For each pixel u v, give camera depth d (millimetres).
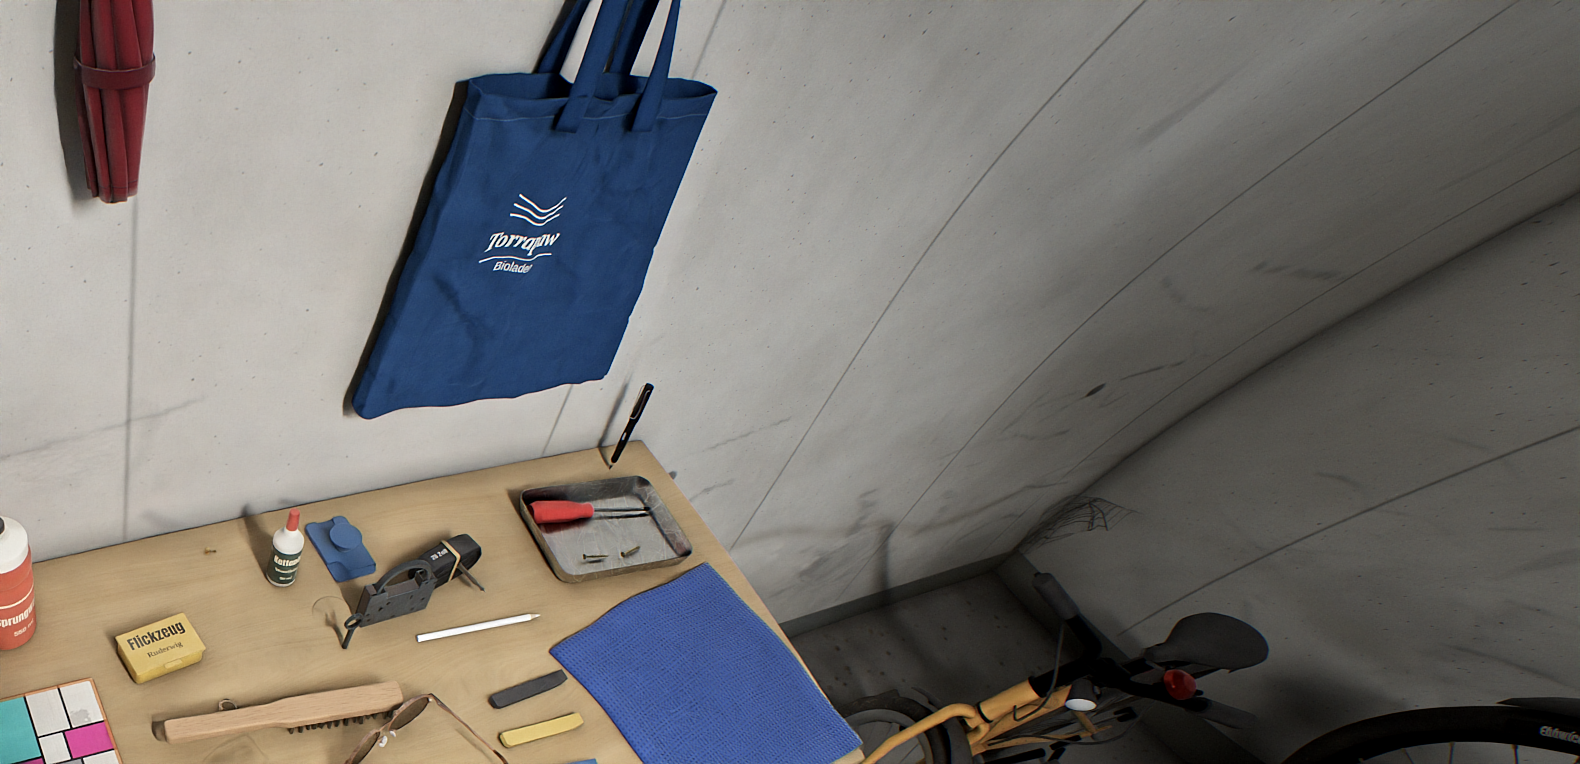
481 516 1337
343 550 1277
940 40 947
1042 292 1406
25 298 965
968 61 981
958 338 1448
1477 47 1247
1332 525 1858
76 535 1275
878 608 2386
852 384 1474
